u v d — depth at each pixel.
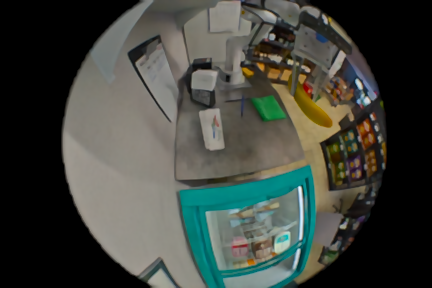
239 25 0.386
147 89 0.205
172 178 0.339
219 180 1.168
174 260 0.122
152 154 0.238
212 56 0.651
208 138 0.417
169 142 0.363
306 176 0.383
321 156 1.288
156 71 0.232
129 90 0.137
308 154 1.305
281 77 1.757
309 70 1.413
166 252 0.122
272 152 0.400
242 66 0.663
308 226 0.286
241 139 0.419
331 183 0.998
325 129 1.532
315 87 0.150
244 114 0.469
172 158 0.372
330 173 1.041
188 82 0.441
